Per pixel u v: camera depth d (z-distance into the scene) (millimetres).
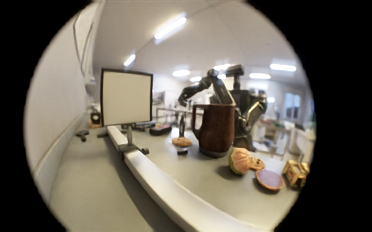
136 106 259
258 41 1610
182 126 506
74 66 476
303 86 2348
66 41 208
